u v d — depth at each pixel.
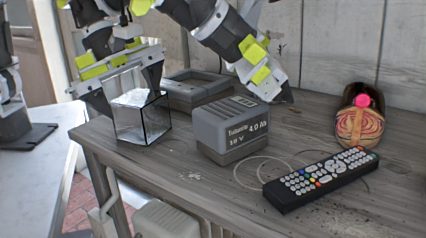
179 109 0.676
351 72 0.679
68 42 1.597
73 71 1.678
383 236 0.334
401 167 0.446
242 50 0.351
